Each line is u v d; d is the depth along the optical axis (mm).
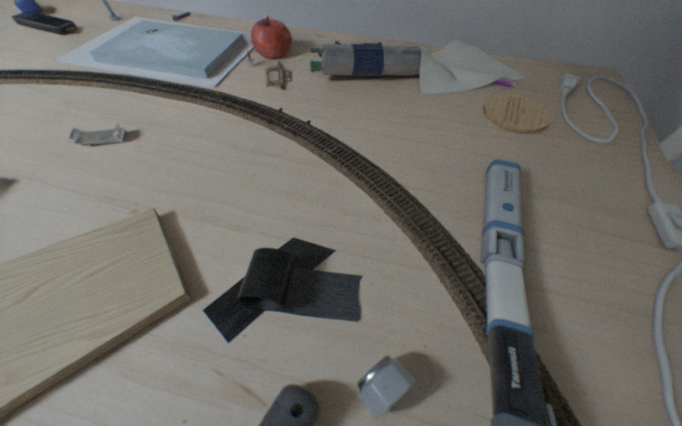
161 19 682
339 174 394
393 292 297
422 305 290
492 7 672
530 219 357
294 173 393
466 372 255
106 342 249
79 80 507
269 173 392
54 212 346
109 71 538
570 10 644
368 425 231
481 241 331
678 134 420
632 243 340
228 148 420
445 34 739
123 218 324
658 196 385
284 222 345
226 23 679
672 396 245
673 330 282
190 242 326
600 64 707
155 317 269
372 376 222
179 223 341
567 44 692
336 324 277
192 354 258
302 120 457
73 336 250
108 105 476
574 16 650
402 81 542
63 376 243
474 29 714
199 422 230
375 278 306
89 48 578
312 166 402
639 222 358
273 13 806
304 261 315
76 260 292
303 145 424
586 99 522
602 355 266
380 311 285
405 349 265
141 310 264
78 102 478
